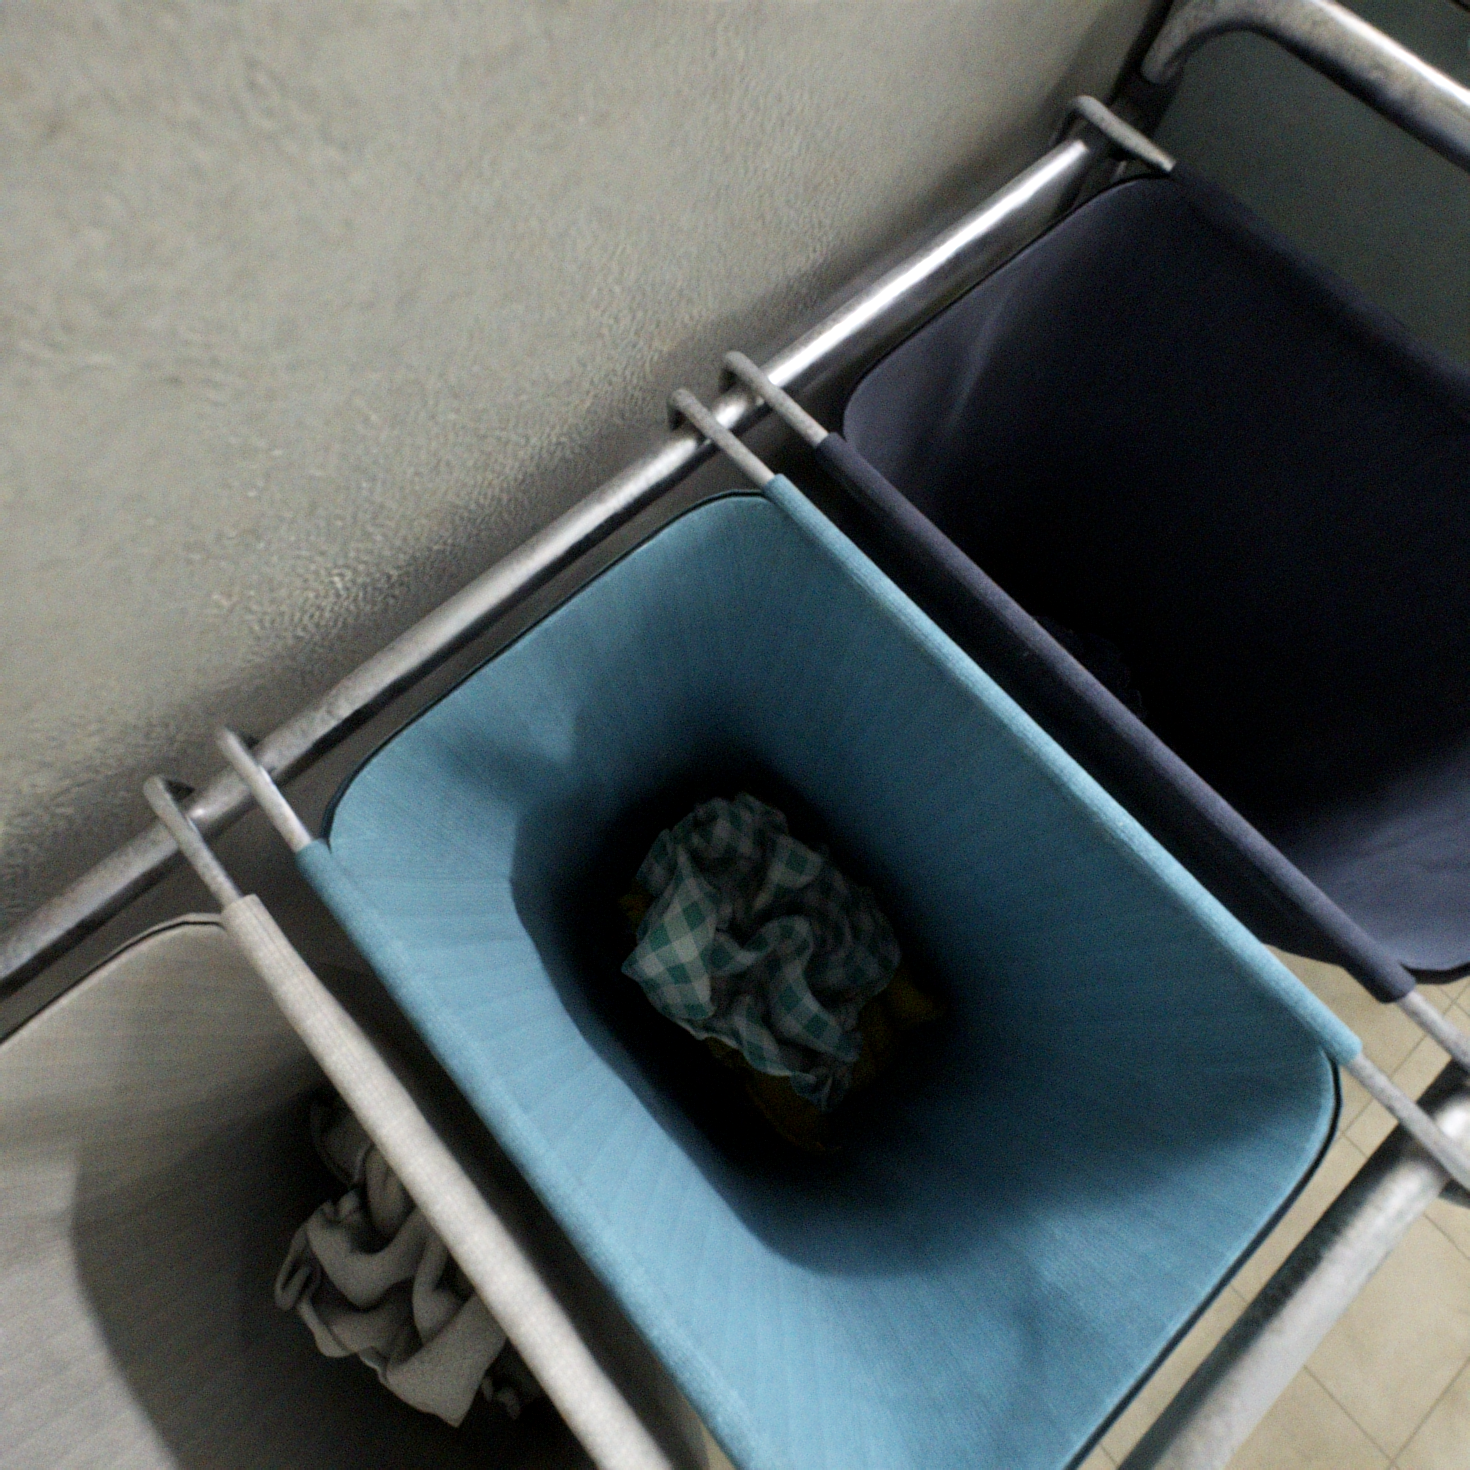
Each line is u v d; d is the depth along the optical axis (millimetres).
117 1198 404
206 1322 436
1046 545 596
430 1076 316
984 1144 423
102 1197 390
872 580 309
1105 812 286
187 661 296
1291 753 502
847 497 348
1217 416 430
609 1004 629
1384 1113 1014
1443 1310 957
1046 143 451
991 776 337
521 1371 498
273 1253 518
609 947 813
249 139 186
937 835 418
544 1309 248
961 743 338
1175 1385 935
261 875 461
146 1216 426
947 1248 366
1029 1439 249
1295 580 453
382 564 331
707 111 271
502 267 261
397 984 269
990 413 473
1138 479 494
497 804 393
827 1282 385
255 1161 533
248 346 222
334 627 340
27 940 282
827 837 659
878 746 411
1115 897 323
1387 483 384
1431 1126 260
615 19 224
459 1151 280
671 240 305
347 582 324
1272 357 390
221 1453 393
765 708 468
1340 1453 919
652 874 513
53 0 149
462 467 320
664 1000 474
